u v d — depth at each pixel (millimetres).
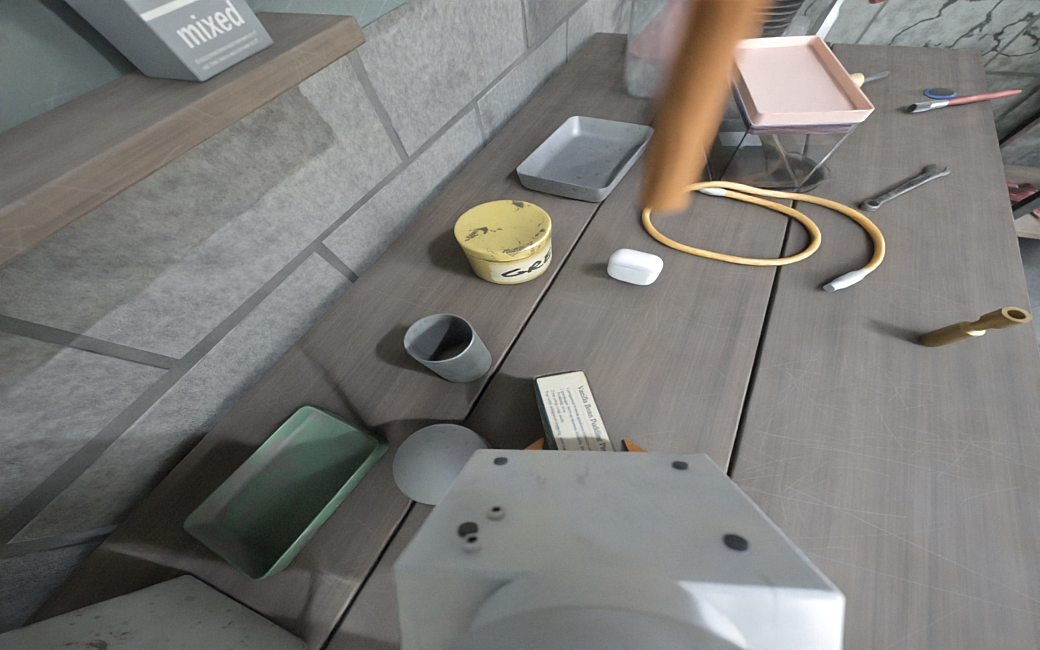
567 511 108
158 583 245
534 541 94
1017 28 924
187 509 270
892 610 209
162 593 218
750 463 256
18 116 158
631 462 142
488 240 315
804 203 390
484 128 516
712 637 58
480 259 324
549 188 418
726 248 365
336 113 307
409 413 297
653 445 268
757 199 388
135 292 236
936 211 369
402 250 400
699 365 299
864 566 220
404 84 356
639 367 303
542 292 354
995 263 330
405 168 409
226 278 284
